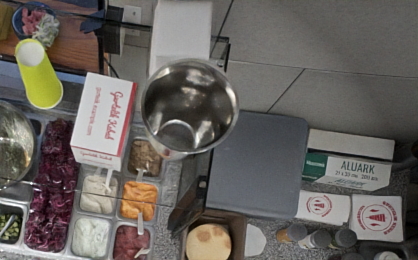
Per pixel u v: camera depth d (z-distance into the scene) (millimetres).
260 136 1042
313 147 1081
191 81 618
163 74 585
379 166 1072
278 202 1014
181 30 657
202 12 660
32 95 679
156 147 603
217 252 1023
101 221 1120
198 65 581
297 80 932
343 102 999
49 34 718
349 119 1075
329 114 1062
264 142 1040
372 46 801
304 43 811
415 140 1150
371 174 1069
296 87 959
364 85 923
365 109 1019
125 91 627
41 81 637
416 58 824
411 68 854
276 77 930
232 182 1022
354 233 1012
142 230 1025
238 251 999
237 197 1016
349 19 741
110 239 1098
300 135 1043
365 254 1097
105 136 615
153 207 1133
